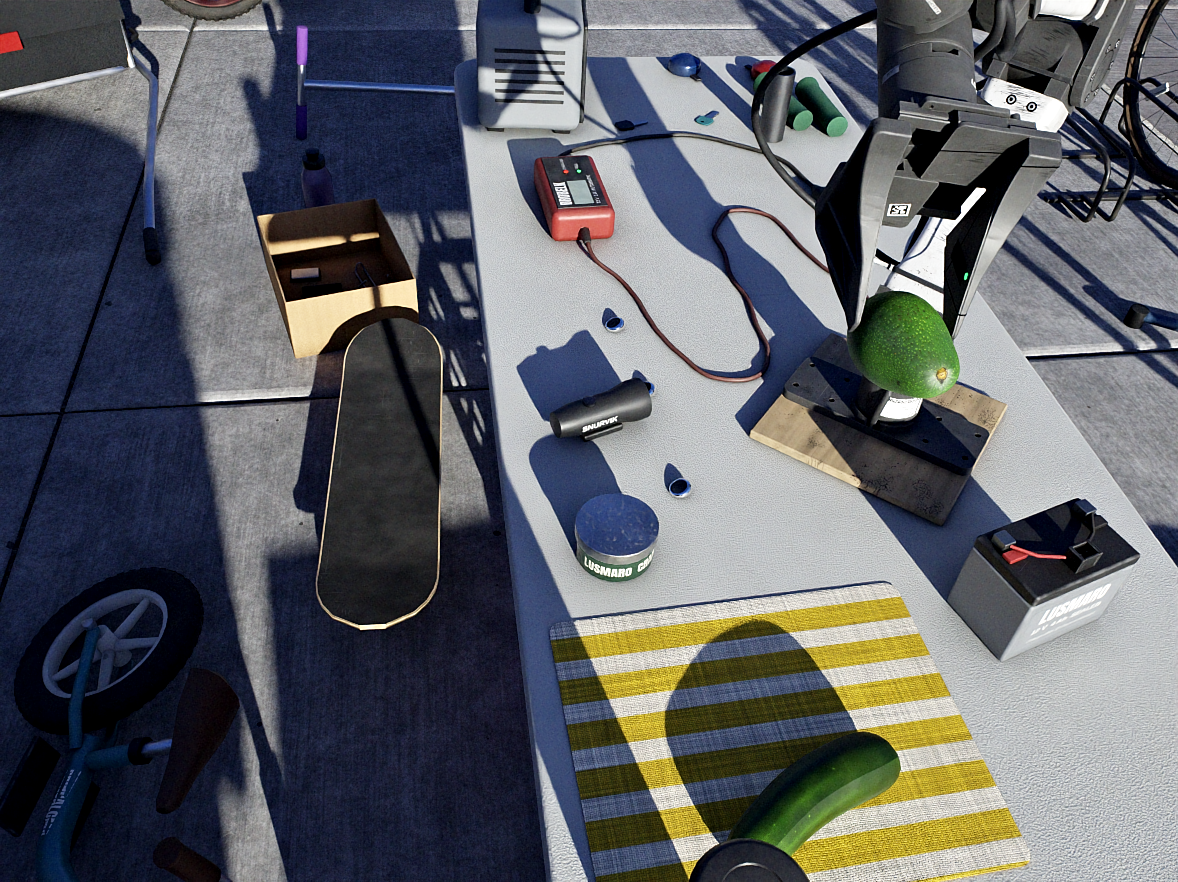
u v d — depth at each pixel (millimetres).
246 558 1789
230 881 1136
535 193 1321
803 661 811
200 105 3021
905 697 792
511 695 1618
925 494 943
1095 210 2745
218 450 1979
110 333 2221
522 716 1592
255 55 3296
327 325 2167
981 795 735
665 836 699
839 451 979
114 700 1455
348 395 1984
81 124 2895
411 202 2690
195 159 2789
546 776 728
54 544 1787
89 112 2950
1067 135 3210
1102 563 792
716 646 817
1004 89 845
